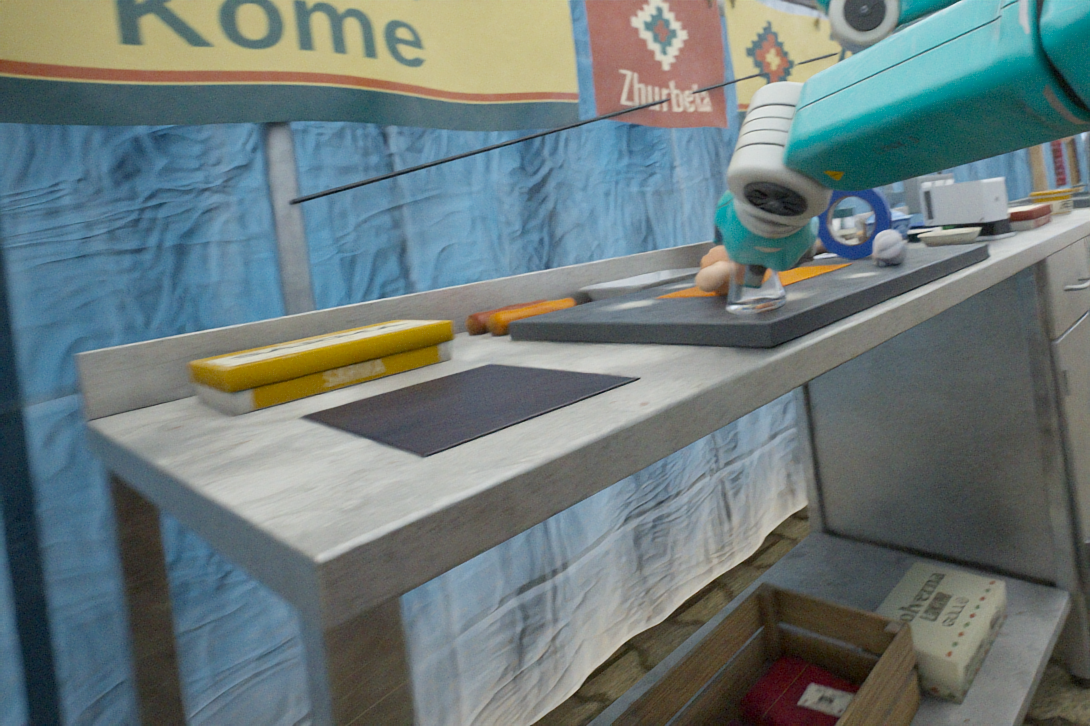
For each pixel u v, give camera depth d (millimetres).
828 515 1578
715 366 542
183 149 964
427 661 1146
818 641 1103
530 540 1326
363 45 1076
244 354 686
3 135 843
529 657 1291
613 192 1602
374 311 891
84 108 820
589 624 1406
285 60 987
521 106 1323
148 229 937
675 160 1778
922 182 2361
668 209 1732
